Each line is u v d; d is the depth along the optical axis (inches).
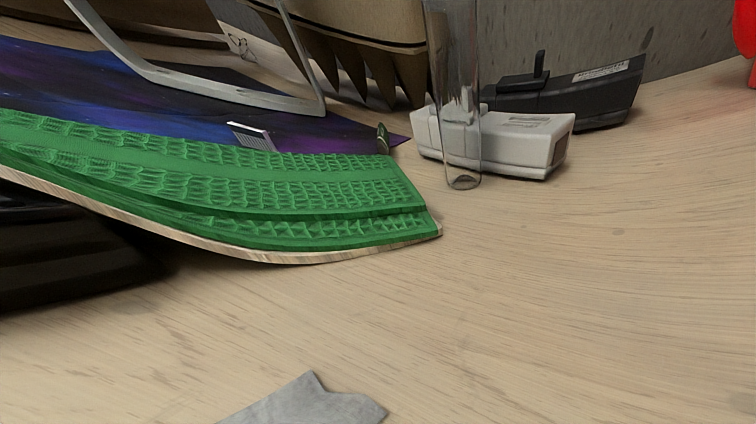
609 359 3.70
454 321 4.53
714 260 4.92
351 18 11.79
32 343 4.10
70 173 5.25
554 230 6.49
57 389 3.65
